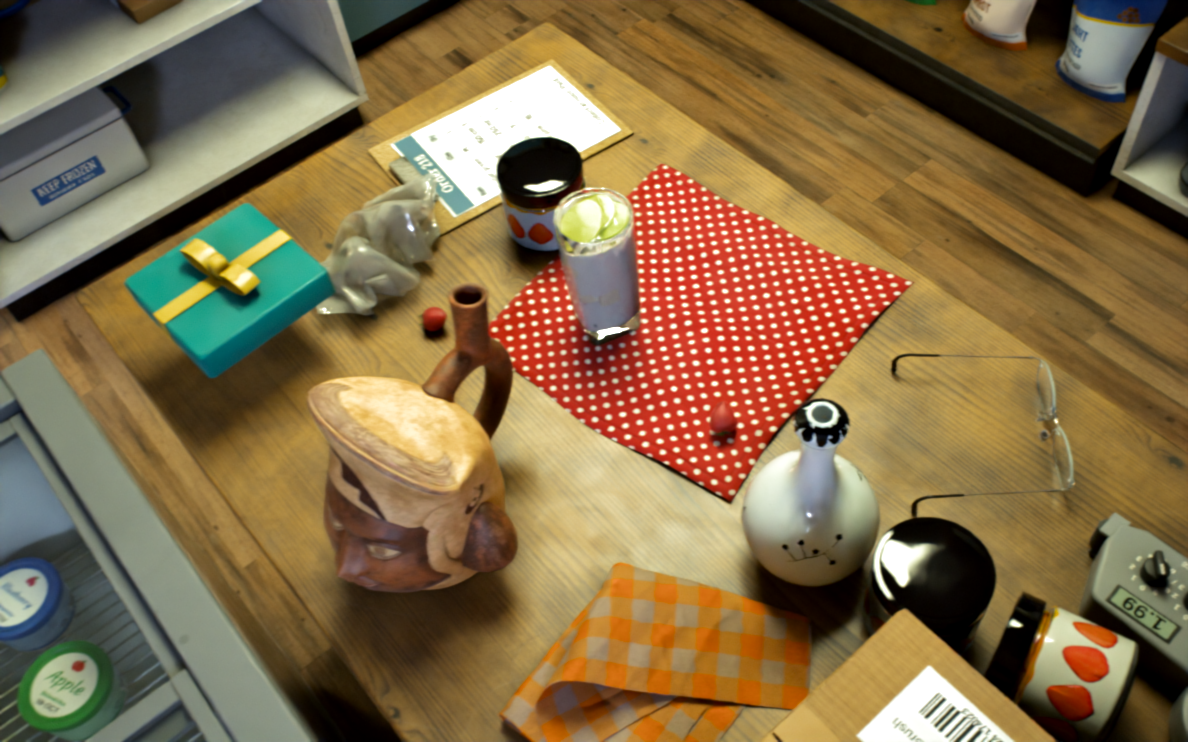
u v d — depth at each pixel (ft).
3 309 7.923
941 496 2.995
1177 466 3.084
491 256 3.792
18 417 3.782
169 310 3.319
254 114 8.494
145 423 7.194
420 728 2.819
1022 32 7.792
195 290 3.359
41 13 7.596
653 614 2.859
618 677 2.768
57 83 7.099
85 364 7.543
